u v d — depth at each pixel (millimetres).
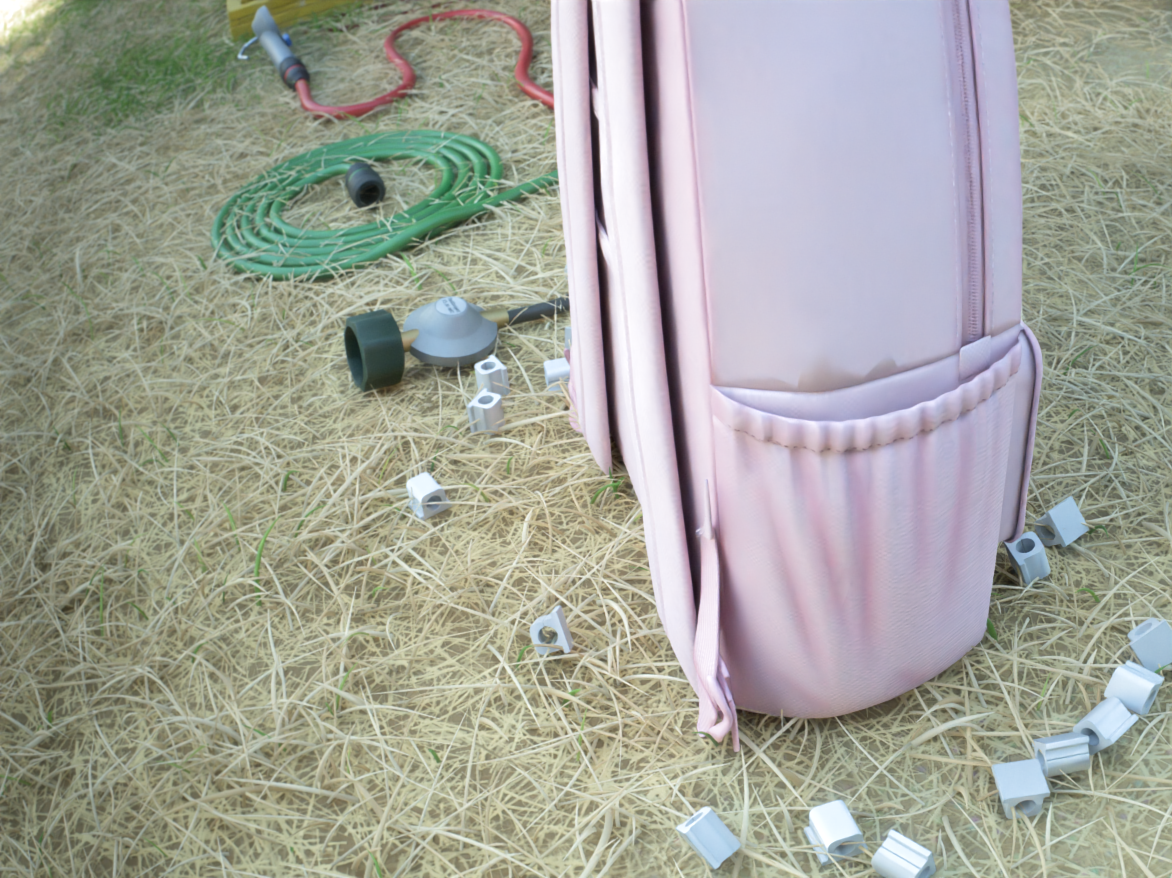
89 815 497
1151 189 1053
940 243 471
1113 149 1135
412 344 784
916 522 510
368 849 497
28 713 541
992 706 601
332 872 498
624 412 658
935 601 545
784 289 452
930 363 493
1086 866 528
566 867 516
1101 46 1381
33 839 465
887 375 483
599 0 441
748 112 421
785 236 443
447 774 550
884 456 486
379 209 1000
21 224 1023
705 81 415
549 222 965
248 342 823
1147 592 666
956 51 450
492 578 655
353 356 784
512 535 683
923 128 448
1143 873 525
